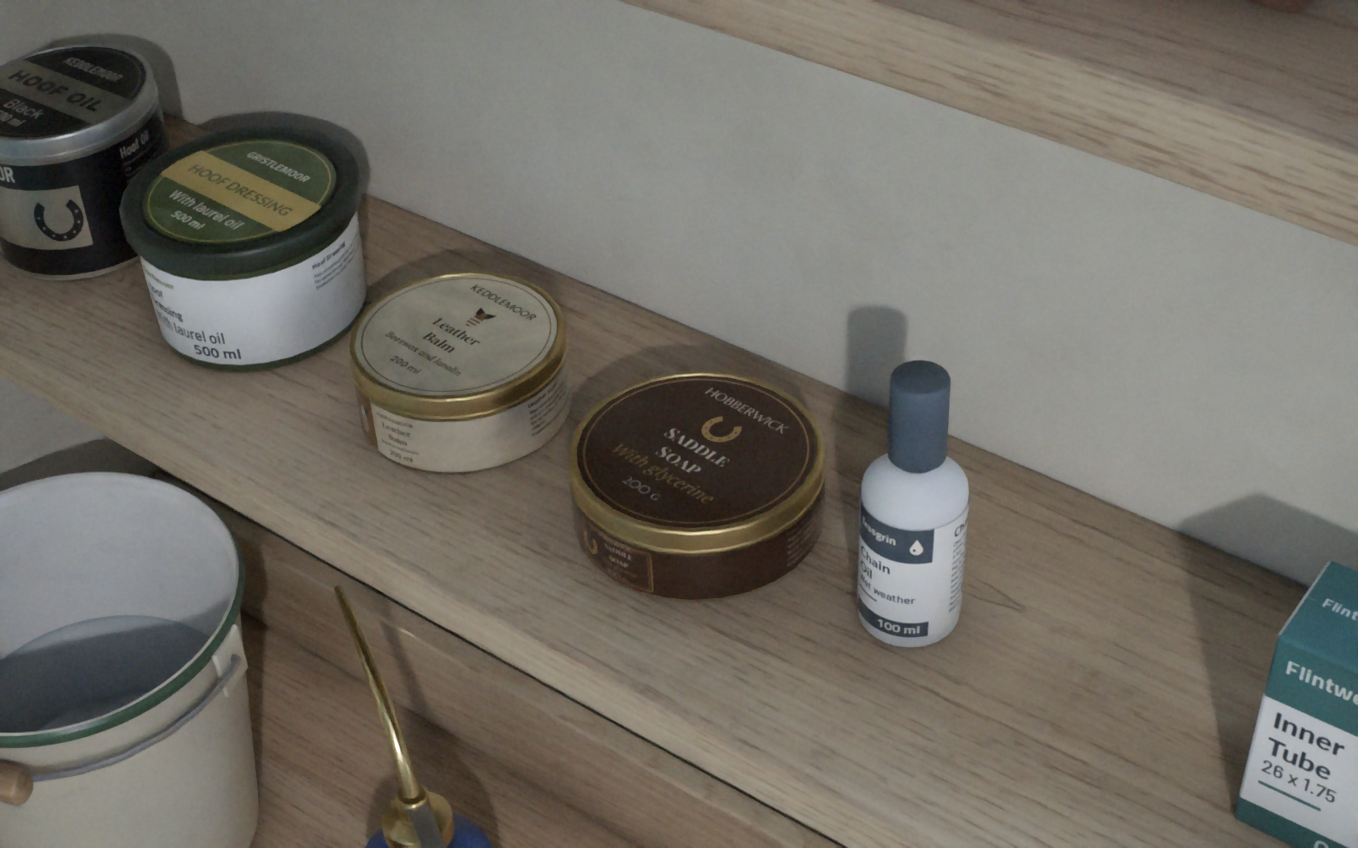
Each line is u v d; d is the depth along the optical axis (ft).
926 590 2.432
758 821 3.630
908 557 2.395
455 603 2.629
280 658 4.377
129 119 3.132
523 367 2.771
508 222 3.206
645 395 2.730
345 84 3.276
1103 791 2.308
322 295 2.986
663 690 2.471
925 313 2.734
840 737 2.396
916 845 2.271
